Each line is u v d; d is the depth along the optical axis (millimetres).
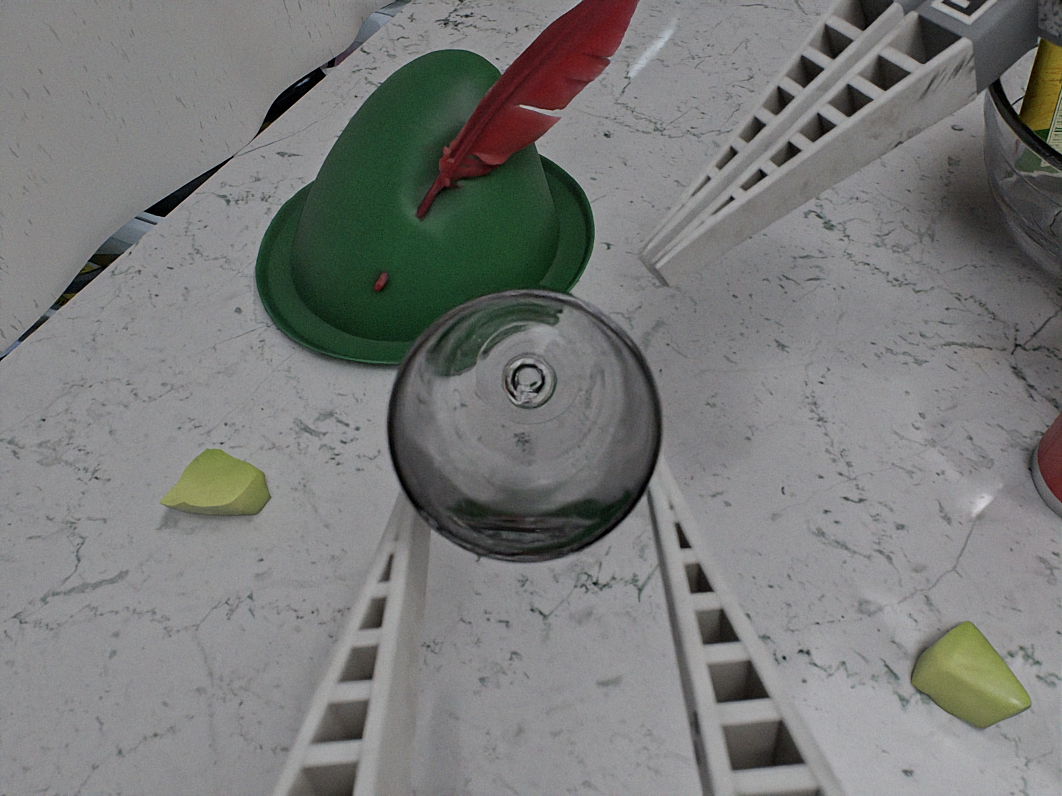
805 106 249
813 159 242
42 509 492
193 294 592
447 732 399
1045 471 440
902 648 406
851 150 244
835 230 582
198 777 395
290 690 416
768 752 133
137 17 573
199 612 445
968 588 422
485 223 516
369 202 508
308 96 730
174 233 633
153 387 542
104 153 604
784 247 576
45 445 520
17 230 556
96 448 516
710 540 448
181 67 615
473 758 391
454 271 522
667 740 389
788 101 258
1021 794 365
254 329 567
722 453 480
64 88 560
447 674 415
